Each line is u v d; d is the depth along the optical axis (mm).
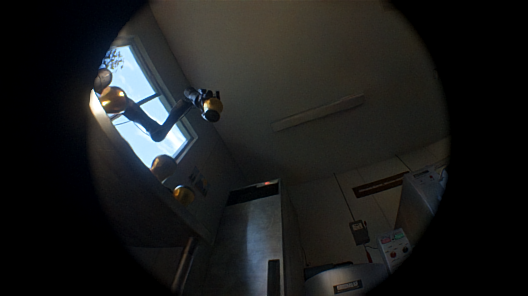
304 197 2519
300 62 1808
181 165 1441
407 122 2136
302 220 2205
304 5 1514
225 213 1721
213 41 1710
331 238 1852
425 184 967
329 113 2010
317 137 2302
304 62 1807
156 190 417
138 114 758
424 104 1984
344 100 1927
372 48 1689
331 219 2056
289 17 1579
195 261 1202
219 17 1586
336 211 2122
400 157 2393
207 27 1635
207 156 1878
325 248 1781
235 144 2396
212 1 1503
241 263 1198
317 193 2489
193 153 1656
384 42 1644
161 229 513
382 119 2129
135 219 496
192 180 1515
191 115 1816
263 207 1608
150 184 405
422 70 1756
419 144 2319
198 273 1175
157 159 495
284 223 1460
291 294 1026
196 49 1751
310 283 891
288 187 2816
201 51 1763
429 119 2093
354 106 2052
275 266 1125
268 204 1617
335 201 2254
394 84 1880
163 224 494
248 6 1532
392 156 2446
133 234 565
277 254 1169
